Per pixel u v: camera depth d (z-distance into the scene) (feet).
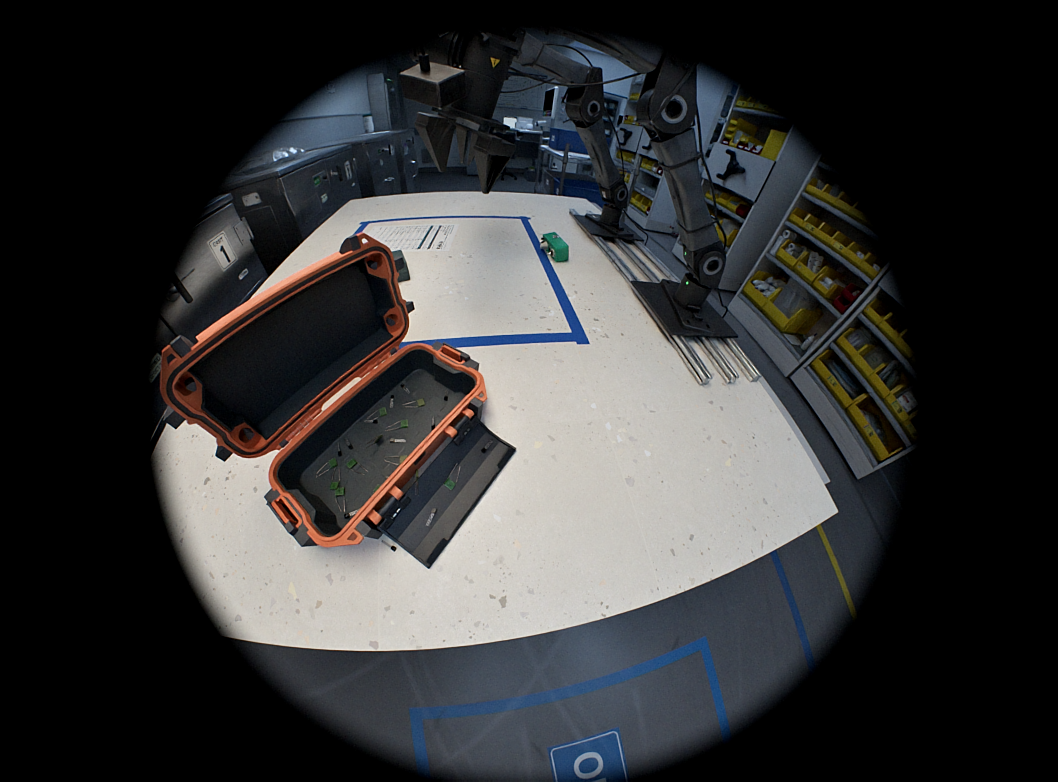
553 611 0.731
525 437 1.085
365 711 1.824
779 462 1.137
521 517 0.897
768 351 6.263
